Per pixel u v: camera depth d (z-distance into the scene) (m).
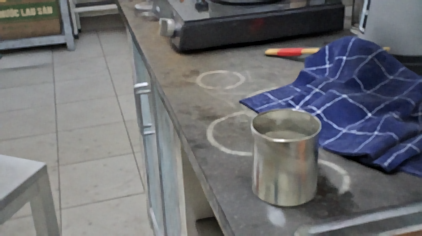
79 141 2.386
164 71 0.947
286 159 0.559
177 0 1.118
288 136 0.627
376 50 0.832
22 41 3.345
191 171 1.005
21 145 2.375
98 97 2.796
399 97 0.744
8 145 2.379
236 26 1.016
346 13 1.213
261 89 0.864
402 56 0.883
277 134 0.626
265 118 0.611
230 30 1.016
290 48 1.028
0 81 3.031
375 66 0.808
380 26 0.889
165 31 1.045
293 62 0.963
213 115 0.787
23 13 3.315
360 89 0.791
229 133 0.737
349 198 0.596
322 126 0.726
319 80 0.828
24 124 2.553
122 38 3.636
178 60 0.993
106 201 1.976
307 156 0.564
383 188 0.611
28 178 0.906
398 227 0.546
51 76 3.073
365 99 0.756
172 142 1.057
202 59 0.993
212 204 0.626
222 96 0.845
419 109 0.729
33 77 3.068
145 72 1.307
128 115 2.597
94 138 2.405
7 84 2.990
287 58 0.981
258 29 1.031
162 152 1.287
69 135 2.439
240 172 0.649
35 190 0.930
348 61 0.852
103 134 2.435
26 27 3.355
